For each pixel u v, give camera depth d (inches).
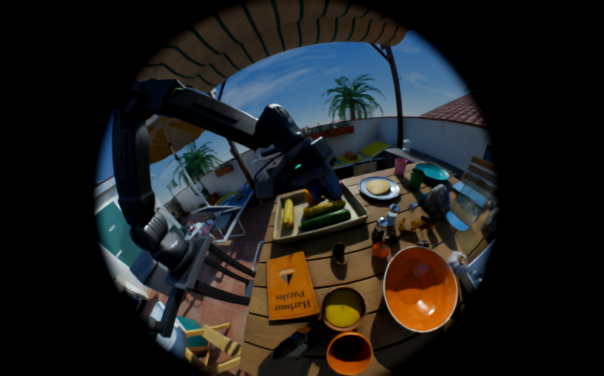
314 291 8.41
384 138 68.68
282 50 22.69
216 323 18.28
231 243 56.04
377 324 3.84
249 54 19.98
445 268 3.03
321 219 14.22
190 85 21.87
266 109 5.35
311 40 18.16
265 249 14.77
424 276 4.50
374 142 74.23
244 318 21.38
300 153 6.31
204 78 21.68
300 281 9.42
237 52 17.29
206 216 101.11
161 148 42.06
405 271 6.07
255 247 49.68
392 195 14.29
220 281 35.32
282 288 9.13
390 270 6.53
